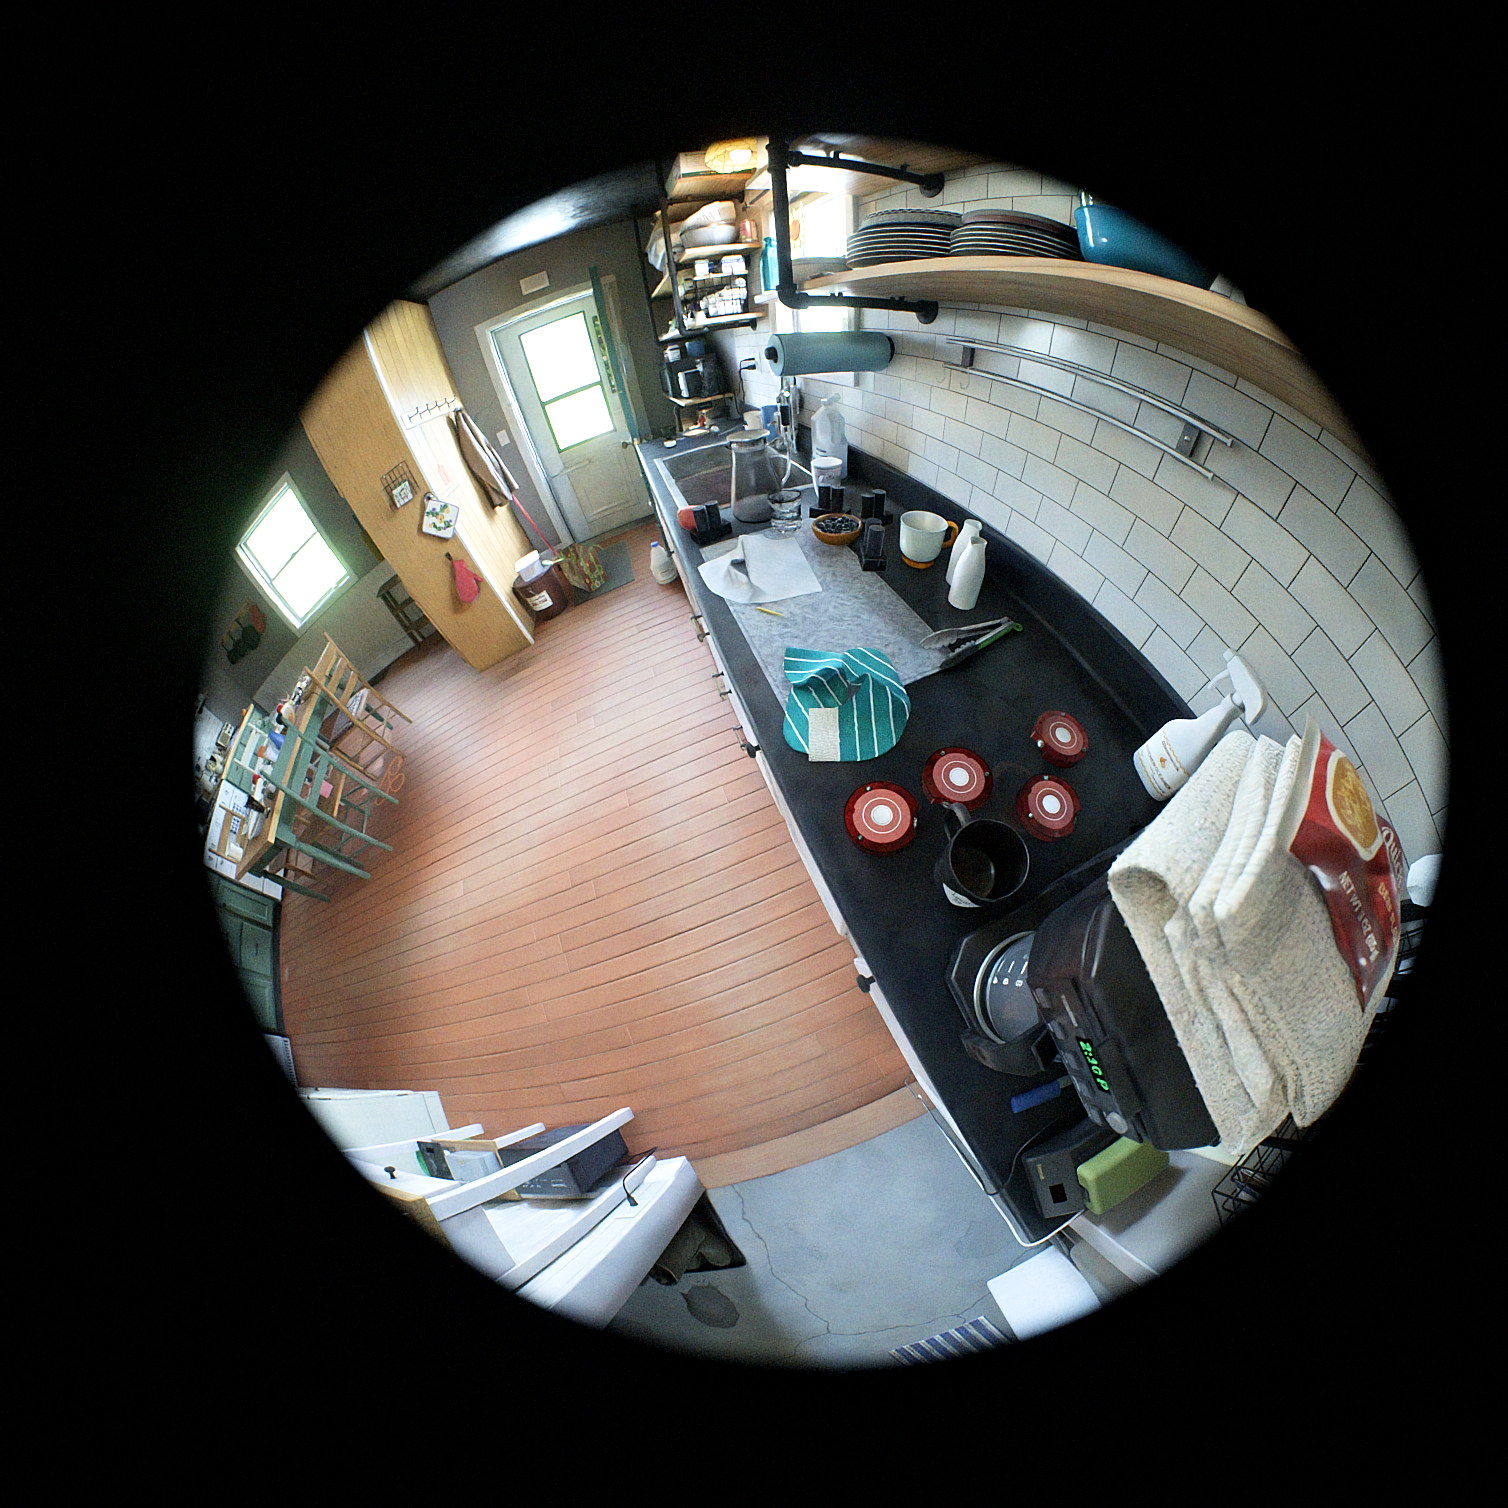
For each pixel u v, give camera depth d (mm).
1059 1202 200
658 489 1123
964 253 179
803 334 549
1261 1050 71
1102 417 352
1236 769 157
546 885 1326
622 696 1811
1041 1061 194
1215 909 96
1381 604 117
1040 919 389
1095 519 491
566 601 2246
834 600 724
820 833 496
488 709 1830
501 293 746
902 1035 698
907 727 576
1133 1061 119
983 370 489
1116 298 125
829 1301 456
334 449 493
